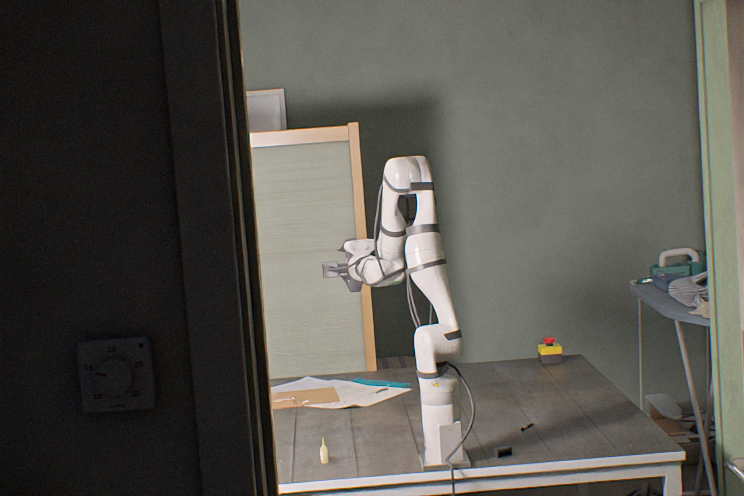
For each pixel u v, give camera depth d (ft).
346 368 15.617
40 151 5.279
